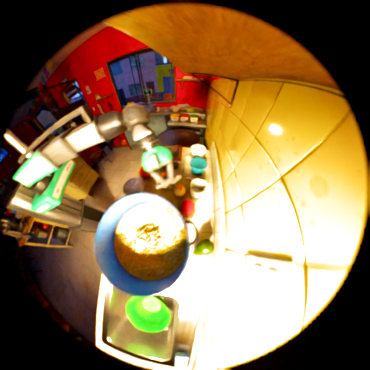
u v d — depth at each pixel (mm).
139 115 158
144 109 162
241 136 266
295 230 75
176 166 564
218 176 445
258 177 184
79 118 1187
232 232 269
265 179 160
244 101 214
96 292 559
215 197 451
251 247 162
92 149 1566
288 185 100
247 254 168
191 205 398
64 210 358
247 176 233
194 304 214
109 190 1467
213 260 305
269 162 148
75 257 758
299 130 69
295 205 84
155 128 1562
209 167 611
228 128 383
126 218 315
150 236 265
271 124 127
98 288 603
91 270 724
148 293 135
